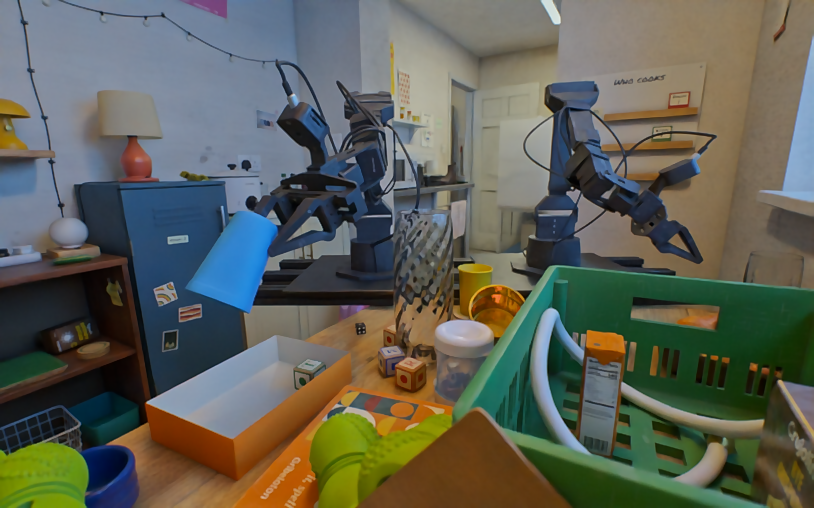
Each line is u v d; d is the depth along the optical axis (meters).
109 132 1.343
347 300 0.894
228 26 1.904
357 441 0.324
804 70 0.883
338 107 2.209
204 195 1.504
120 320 1.367
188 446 0.420
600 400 0.386
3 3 1.238
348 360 0.558
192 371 1.533
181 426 0.418
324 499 0.280
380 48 2.213
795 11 0.980
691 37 1.371
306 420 0.483
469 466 0.201
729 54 1.329
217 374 0.530
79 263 1.208
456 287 0.886
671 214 1.502
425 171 3.830
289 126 0.452
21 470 0.263
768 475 0.303
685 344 0.483
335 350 0.574
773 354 0.443
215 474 0.403
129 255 1.311
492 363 0.274
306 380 0.533
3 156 1.152
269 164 2.199
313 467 0.327
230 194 1.710
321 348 0.586
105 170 1.521
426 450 0.212
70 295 1.443
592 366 0.384
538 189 3.475
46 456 0.276
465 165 5.036
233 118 1.976
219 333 1.620
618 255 1.624
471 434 0.200
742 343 0.455
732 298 0.451
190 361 1.521
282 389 0.551
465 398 0.232
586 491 0.181
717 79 1.357
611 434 0.388
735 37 1.313
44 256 1.326
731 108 1.353
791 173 0.916
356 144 0.546
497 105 4.643
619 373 0.374
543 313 0.440
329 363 0.585
